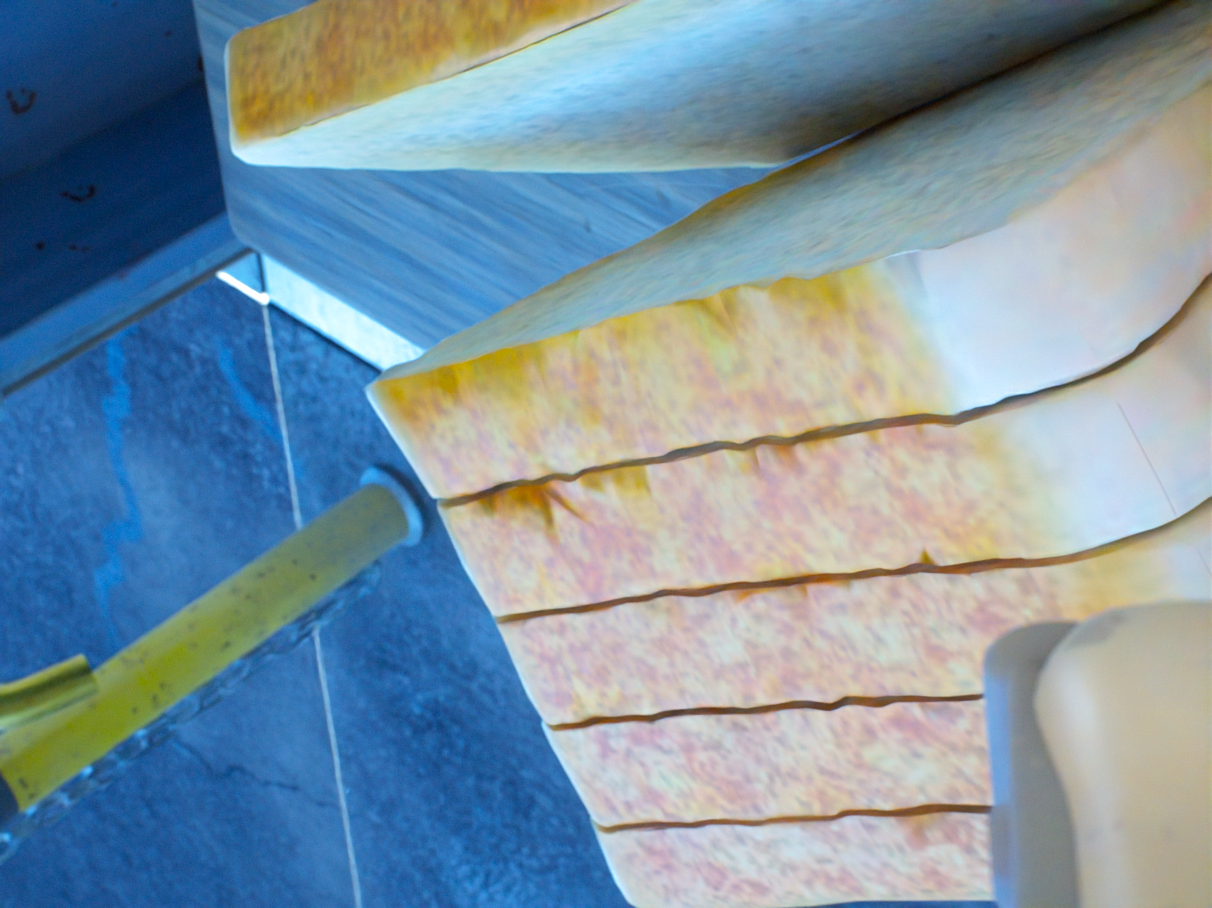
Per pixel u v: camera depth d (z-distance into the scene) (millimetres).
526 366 242
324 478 2544
